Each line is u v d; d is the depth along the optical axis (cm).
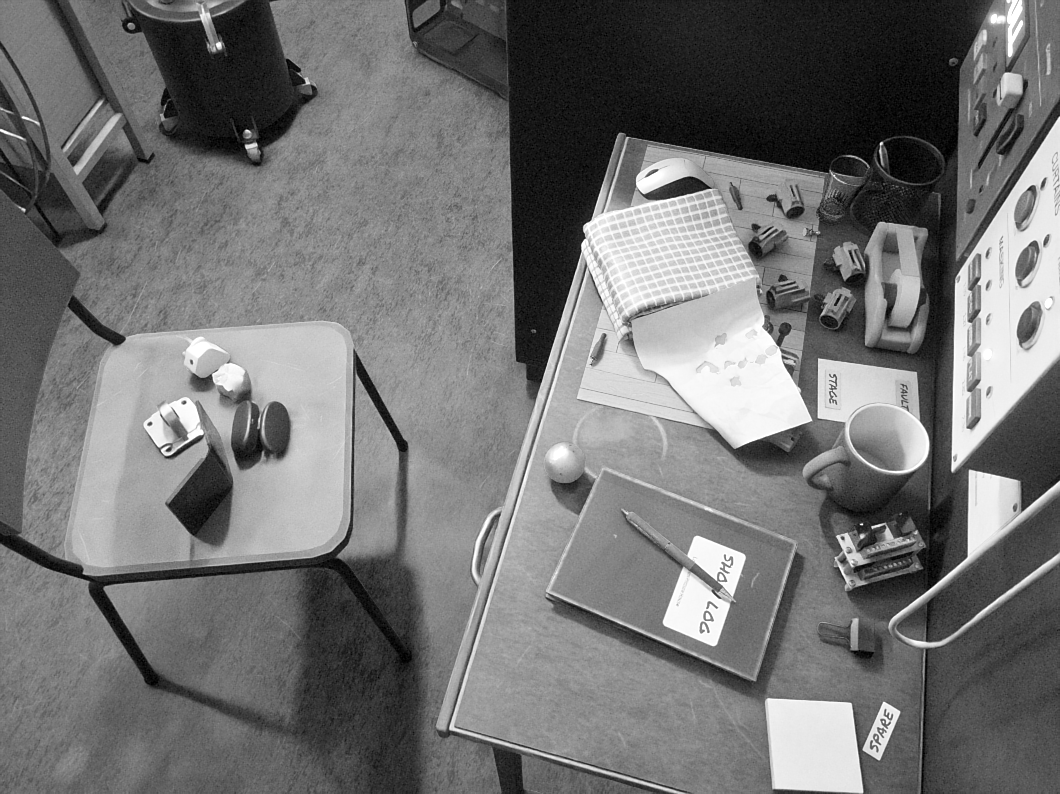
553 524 90.4
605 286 102.7
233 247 209.4
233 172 222.3
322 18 254.3
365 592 133.2
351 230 212.1
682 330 101.3
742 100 115.4
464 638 84.4
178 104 217.0
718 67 112.3
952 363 95.7
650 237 101.5
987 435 63.1
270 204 216.6
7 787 147.9
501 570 87.9
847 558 84.0
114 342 137.2
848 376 99.5
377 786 147.8
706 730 79.9
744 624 83.3
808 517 90.7
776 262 108.2
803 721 79.3
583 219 142.0
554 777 148.4
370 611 137.6
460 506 174.4
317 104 235.3
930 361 100.7
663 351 101.1
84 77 200.2
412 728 152.6
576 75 119.0
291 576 167.0
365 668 158.0
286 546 120.1
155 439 127.5
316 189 219.2
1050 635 61.8
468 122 231.5
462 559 168.6
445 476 177.8
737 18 106.0
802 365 100.5
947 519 86.6
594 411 97.4
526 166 135.5
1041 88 67.5
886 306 99.3
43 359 117.7
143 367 135.4
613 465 93.9
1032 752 60.6
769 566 86.3
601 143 127.8
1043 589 64.3
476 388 188.7
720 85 114.4
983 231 76.1
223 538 120.7
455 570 167.5
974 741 69.8
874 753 78.7
